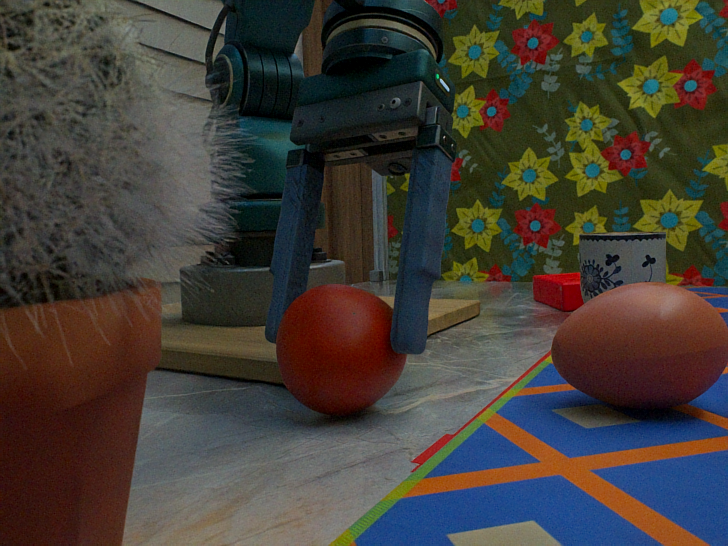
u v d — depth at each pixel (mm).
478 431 257
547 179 913
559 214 907
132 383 102
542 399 301
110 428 100
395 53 302
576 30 879
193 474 222
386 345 274
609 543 164
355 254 2296
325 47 323
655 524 173
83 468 94
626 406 273
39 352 82
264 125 507
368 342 268
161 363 395
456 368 377
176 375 380
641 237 479
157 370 395
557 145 903
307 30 2306
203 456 240
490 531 172
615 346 259
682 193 821
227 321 472
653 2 825
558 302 619
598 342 263
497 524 176
